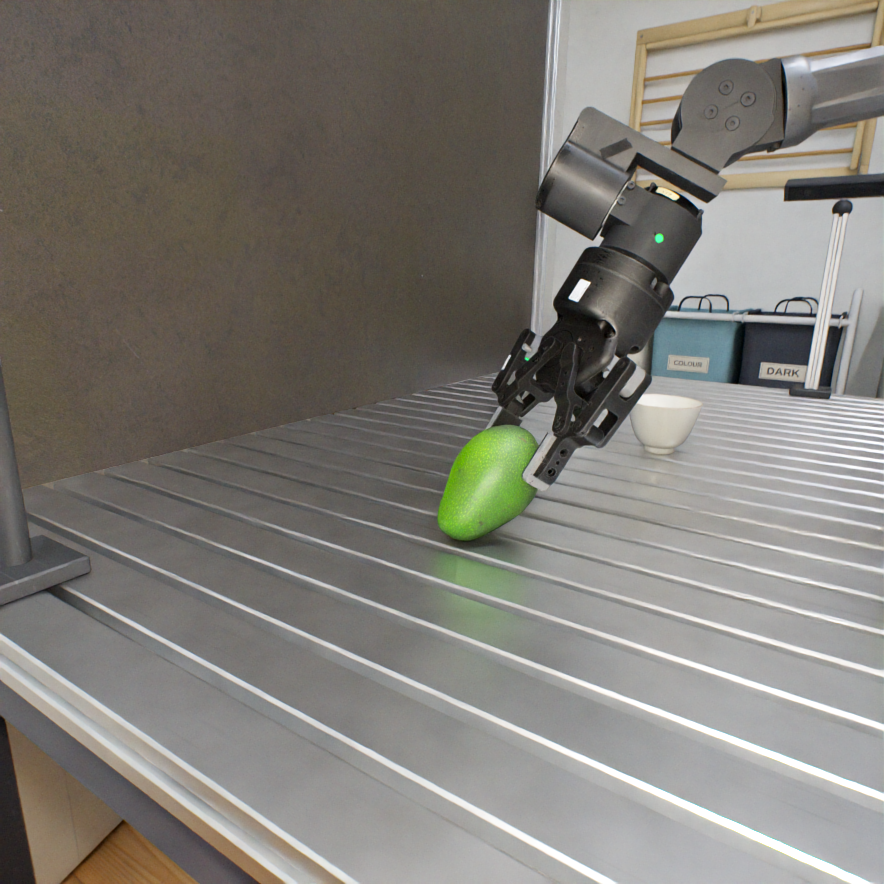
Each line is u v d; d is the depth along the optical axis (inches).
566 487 22.51
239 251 27.22
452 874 7.89
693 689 11.53
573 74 97.49
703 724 10.63
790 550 17.64
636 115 91.58
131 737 10.35
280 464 24.61
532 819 8.71
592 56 95.39
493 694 11.30
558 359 18.09
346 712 10.77
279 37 27.22
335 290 32.58
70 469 22.61
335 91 30.43
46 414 21.62
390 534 18.57
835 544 18.03
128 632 13.52
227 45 25.20
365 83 32.05
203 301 26.11
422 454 26.52
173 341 25.25
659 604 14.53
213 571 15.74
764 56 83.29
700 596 14.93
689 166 16.51
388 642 12.84
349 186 32.25
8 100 19.27
